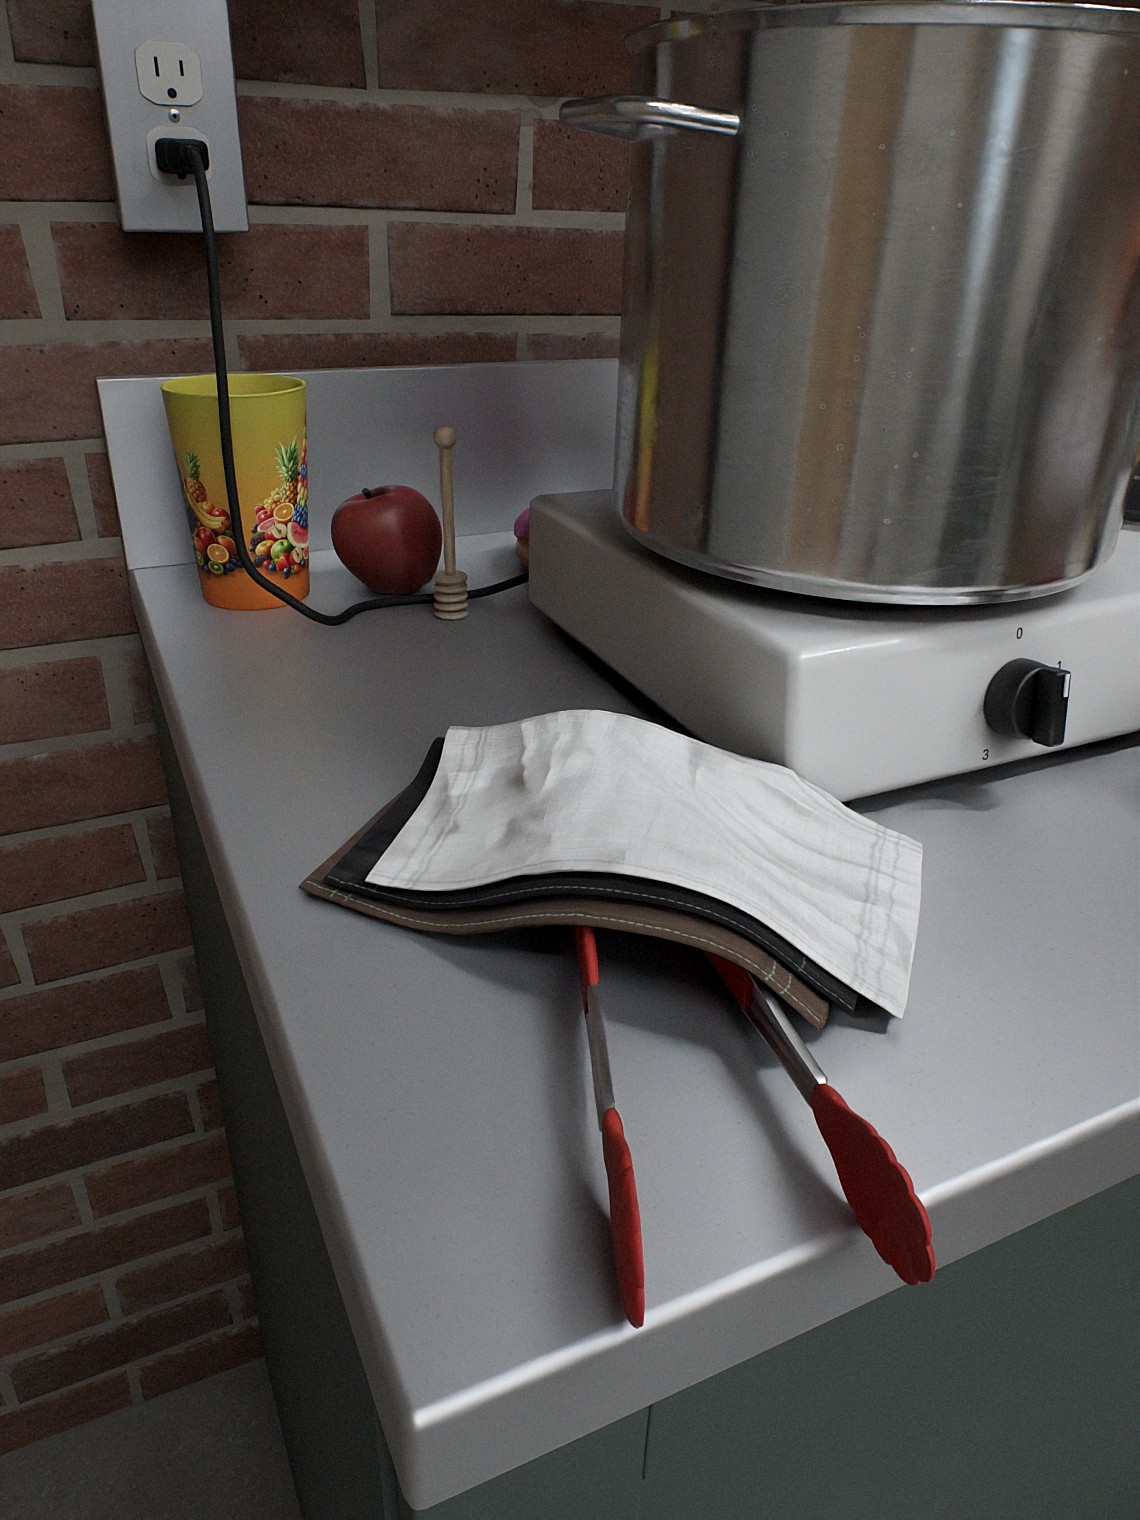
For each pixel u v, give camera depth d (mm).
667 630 487
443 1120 293
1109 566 517
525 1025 328
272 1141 438
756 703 431
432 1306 244
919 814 448
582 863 340
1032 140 346
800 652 408
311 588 678
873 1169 261
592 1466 300
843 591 425
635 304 449
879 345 379
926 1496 451
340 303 697
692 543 448
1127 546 549
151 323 656
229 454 567
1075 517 421
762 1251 259
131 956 837
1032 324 374
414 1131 289
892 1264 253
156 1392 1061
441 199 694
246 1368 1101
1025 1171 289
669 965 355
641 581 502
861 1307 329
